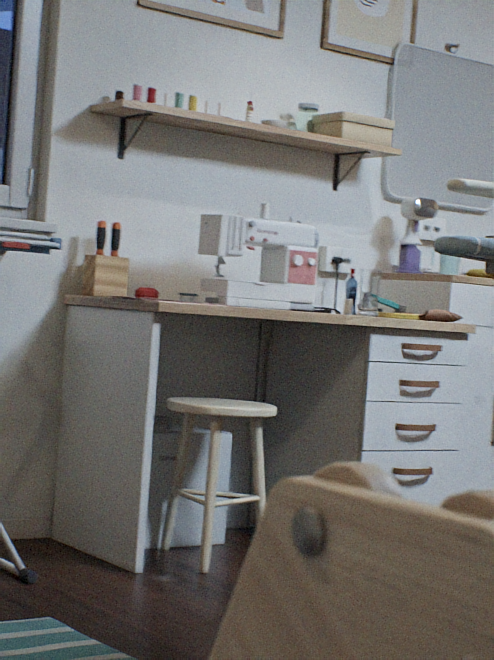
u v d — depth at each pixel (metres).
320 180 4.380
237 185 4.179
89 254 3.873
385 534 0.533
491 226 4.882
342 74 4.411
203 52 4.072
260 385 4.279
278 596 0.591
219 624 2.935
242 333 4.178
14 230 3.724
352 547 0.550
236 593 0.618
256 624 0.603
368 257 4.527
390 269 4.591
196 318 4.069
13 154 3.756
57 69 3.776
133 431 3.460
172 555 3.701
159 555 3.688
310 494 0.575
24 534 3.784
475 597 0.490
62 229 3.815
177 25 4.010
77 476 3.707
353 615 0.547
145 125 3.962
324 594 0.563
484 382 4.315
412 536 0.520
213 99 4.105
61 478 3.787
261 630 0.600
